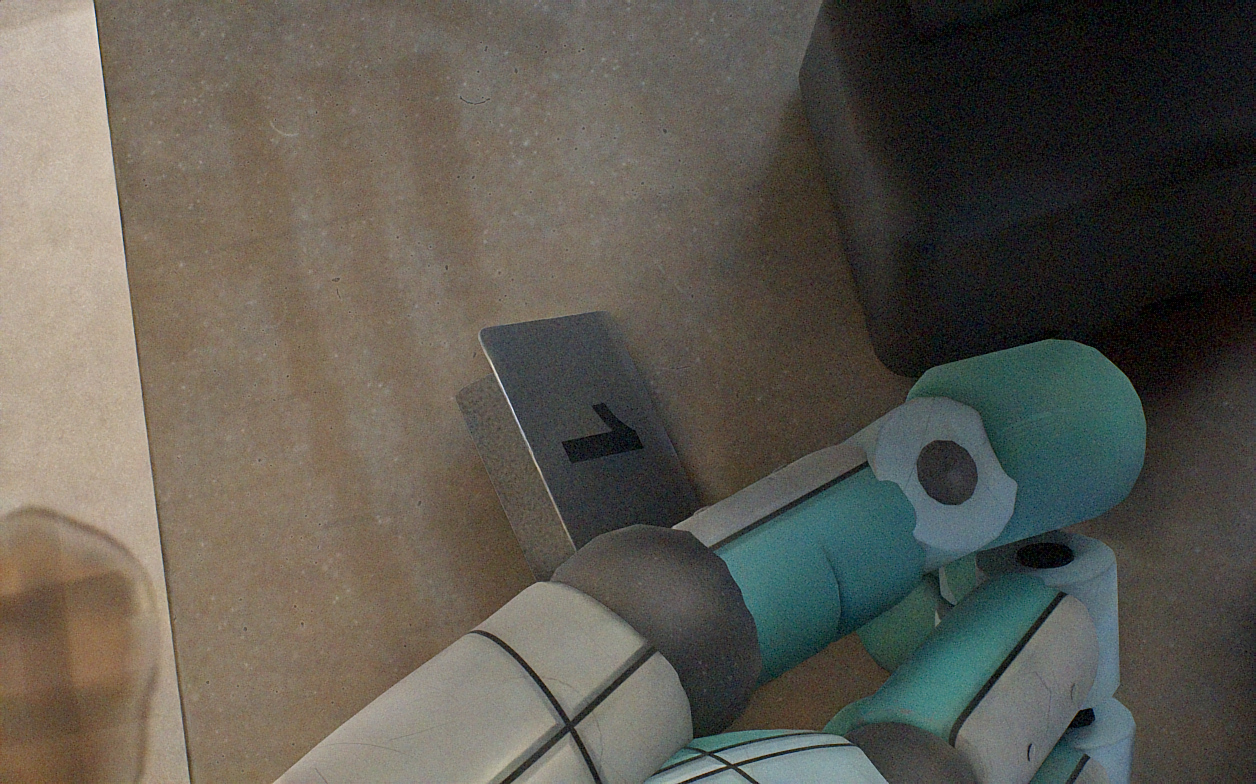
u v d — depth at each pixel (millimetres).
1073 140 252
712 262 363
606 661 195
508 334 342
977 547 221
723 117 368
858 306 356
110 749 1272
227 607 368
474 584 360
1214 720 330
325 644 363
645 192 368
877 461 220
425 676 195
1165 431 341
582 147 372
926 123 254
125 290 1336
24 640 1299
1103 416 231
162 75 393
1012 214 256
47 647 1295
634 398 354
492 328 340
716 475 355
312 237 380
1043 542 251
